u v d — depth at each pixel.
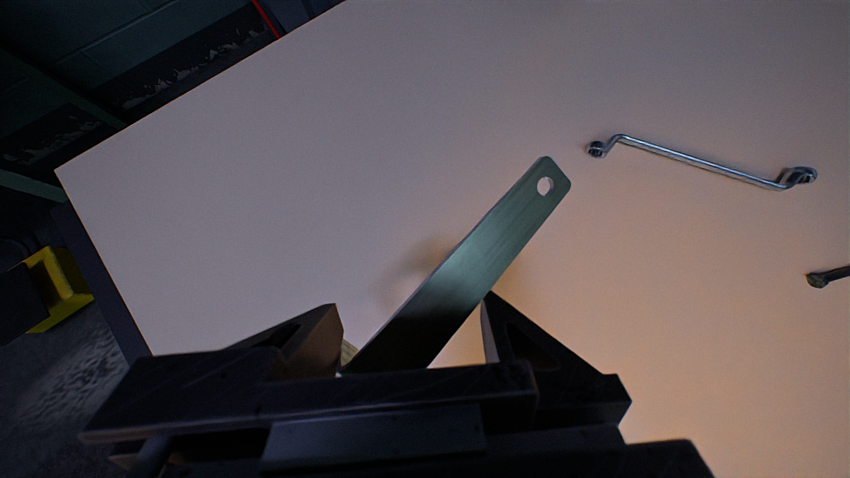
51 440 0.997
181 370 0.070
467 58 0.505
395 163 0.460
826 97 0.492
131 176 0.452
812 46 0.515
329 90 0.489
